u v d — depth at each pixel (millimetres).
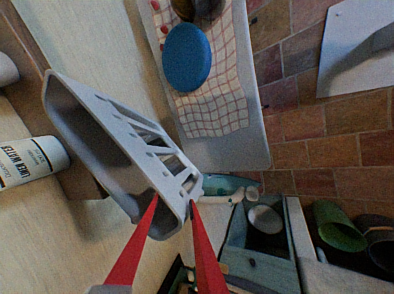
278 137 1323
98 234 442
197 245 119
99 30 543
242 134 573
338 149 1184
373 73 1008
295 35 1100
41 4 432
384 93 1024
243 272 874
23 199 344
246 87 519
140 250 95
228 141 606
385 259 1159
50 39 427
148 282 560
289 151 1320
